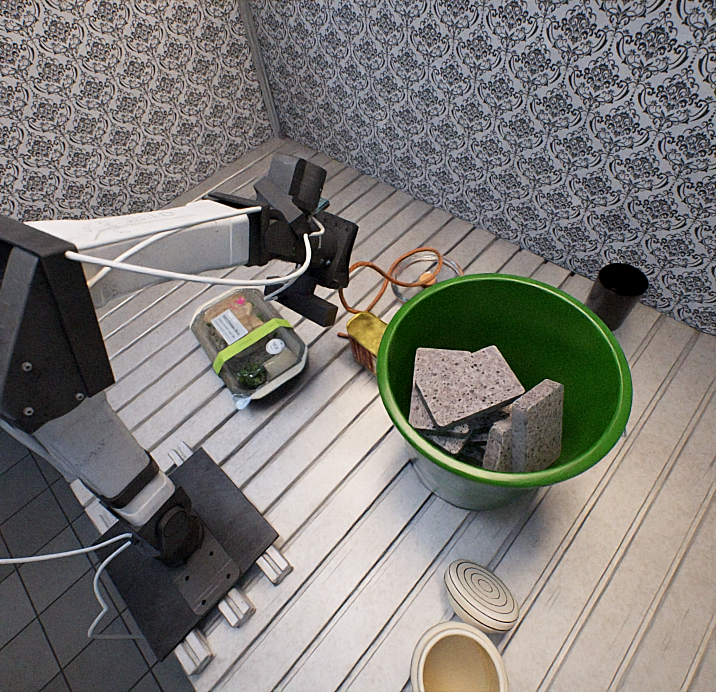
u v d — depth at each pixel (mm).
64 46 800
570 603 533
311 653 532
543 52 622
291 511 632
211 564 559
